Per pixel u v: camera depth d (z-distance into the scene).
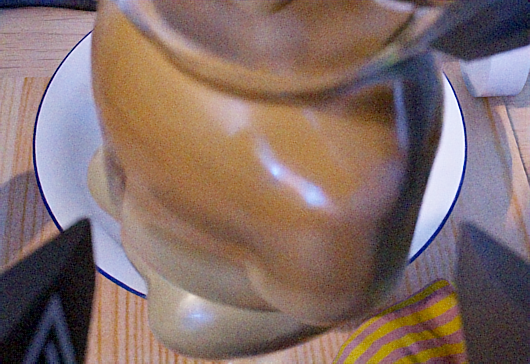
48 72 0.446
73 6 0.476
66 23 0.472
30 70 0.445
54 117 0.373
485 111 0.463
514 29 0.135
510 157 0.444
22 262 0.100
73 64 0.395
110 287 0.363
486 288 0.108
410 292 0.383
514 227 0.414
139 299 0.362
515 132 0.460
